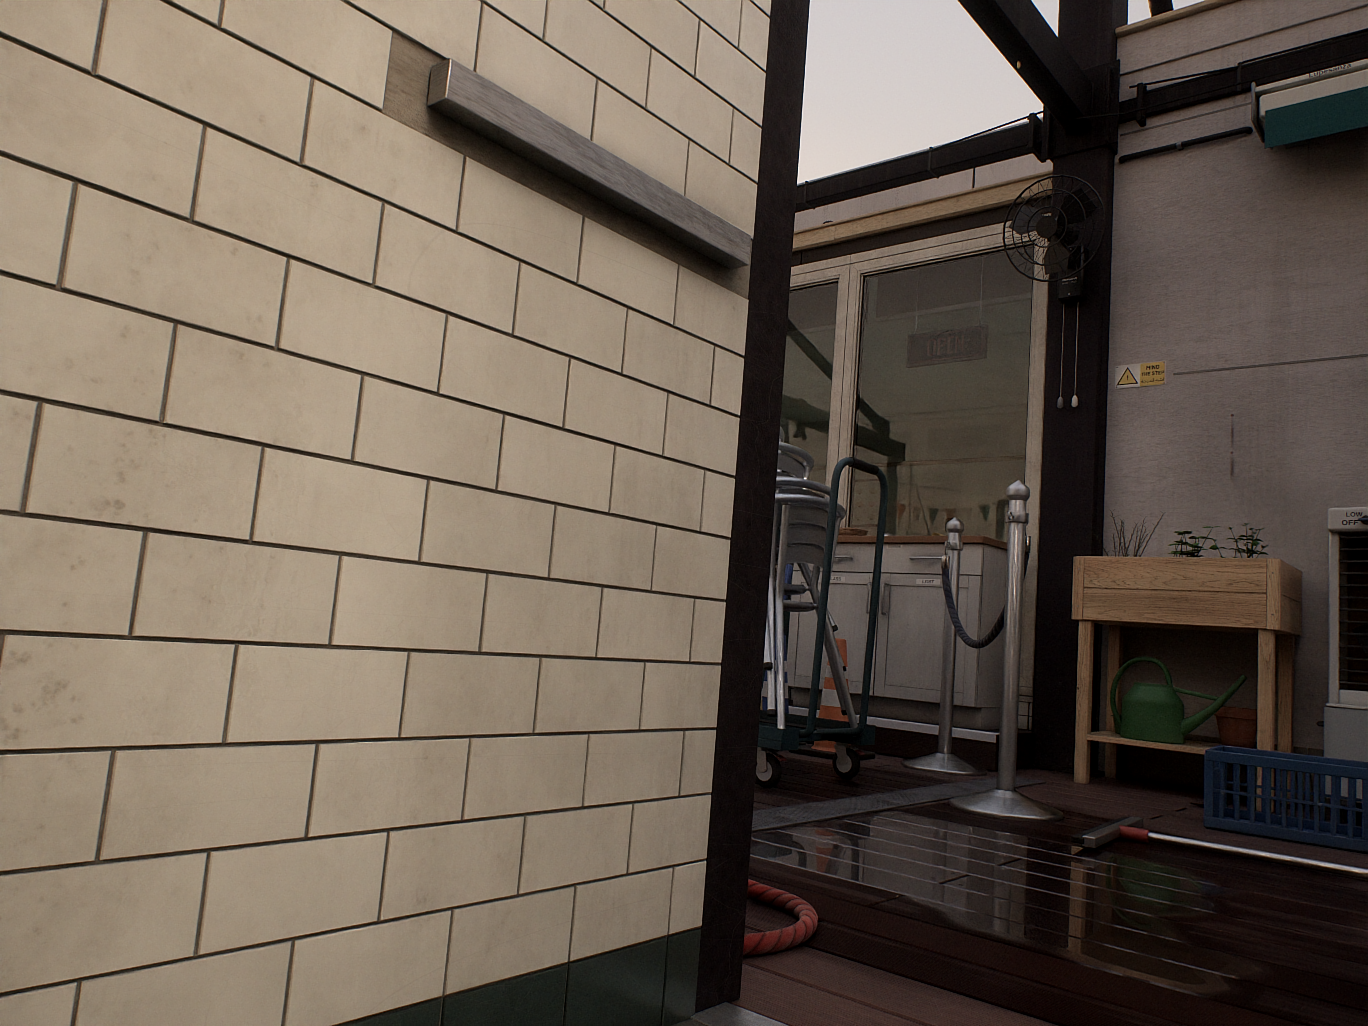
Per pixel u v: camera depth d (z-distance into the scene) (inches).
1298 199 153.15
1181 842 97.22
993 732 155.62
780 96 51.46
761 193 50.03
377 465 32.94
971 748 153.78
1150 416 162.50
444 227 35.28
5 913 24.73
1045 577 165.70
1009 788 112.46
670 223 43.01
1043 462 168.73
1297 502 147.40
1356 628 131.82
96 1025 26.24
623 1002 41.31
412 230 34.11
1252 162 158.13
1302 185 153.07
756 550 49.20
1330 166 151.00
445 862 34.71
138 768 27.14
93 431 26.42
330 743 31.51
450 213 35.33
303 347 31.00
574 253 39.91
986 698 160.23
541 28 38.76
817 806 104.71
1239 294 156.57
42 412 25.55
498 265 36.94
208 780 28.57
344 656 31.89
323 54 31.70
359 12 32.71
